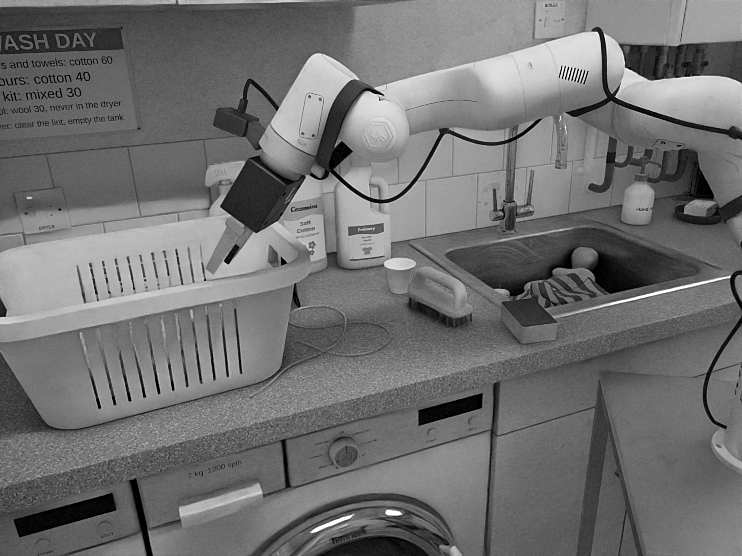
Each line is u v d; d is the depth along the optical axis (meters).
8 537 0.830
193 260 1.092
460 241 1.537
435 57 1.434
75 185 1.230
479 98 0.729
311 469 0.986
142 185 1.278
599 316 1.135
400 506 1.061
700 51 1.619
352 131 0.716
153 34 1.198
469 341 1.062
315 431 0.964
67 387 0.817
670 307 1.160
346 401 0.908
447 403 1.046
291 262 0.883
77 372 0.812
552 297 1.432
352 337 1.089
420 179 1.519
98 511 0.867
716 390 1.056
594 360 1.140
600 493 1.289
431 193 1.545
